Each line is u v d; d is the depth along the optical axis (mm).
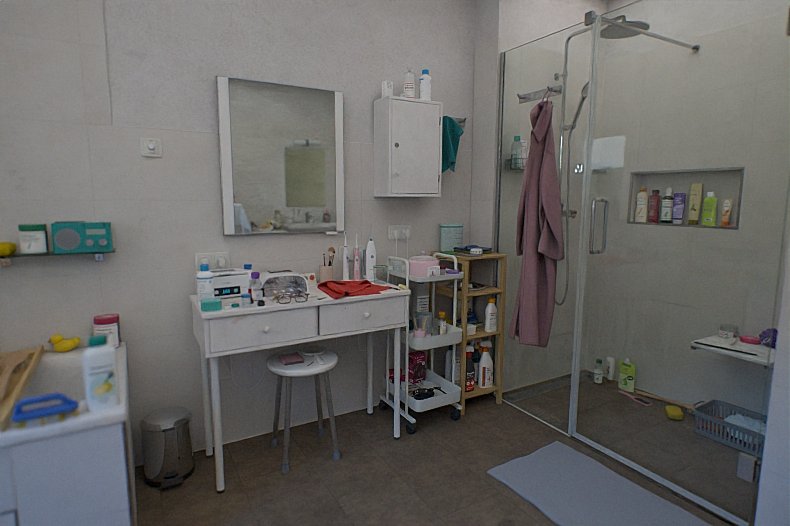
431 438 2291
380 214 2520
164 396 2070
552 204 2196
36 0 1688
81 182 1821
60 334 1845
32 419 1226
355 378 2562
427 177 2448
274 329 1862
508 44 2579
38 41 1704
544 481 1938
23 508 1235
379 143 2391
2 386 1406
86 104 1800
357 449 2187
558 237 2202
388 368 2498
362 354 2566
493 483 1932
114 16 1820
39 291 1794
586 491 1874
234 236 2142
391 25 2430
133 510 1416
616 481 1936
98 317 1842
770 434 1551
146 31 1880
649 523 1690
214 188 2073
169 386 2075
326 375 2066
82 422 1276
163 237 1992
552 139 2200
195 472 1998
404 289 2175
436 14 2561
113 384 1336
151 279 1987
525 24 2637
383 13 2399
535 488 1891
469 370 2584
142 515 1727
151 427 1865
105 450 1318
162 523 1686
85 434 1288
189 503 1796
